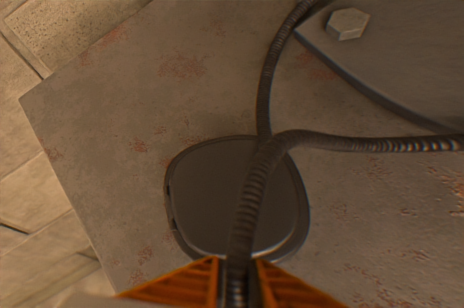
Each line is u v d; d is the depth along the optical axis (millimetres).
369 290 187
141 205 259
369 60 215
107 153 287
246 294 117
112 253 256
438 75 202
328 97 228
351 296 188
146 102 289
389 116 210
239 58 268
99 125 300
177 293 100
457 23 209
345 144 175
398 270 187
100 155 289
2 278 877
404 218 192
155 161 267
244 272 117
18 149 529
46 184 631
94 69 324
